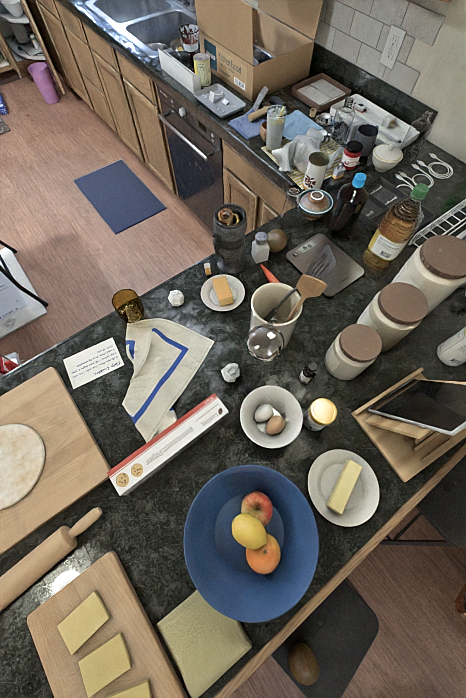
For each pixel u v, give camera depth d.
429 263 0.781
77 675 0.597
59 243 2.282
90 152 2.718
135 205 2.434
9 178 2.584
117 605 0.641
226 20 1.279
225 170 1.551
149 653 0.609
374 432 0.793
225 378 0.848
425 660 1.303
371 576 1.426
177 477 0.763
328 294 0.963
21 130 2.858
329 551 0.696
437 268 0.774
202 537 0.678
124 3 1.968
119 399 0.847
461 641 1.328
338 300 0.975
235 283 0.989
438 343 0.910
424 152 1.272
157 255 2.228
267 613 0.587
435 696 1.257
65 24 2.196
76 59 2.380
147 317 0.954
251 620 0.575
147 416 0.819
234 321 0.946
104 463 0.757
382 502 0.736
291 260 1.020
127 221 2.363
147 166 2.426
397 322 0.759
